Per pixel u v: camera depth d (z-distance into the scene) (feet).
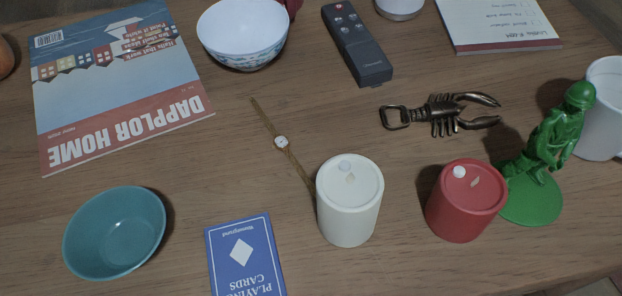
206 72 1.799
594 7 4.149
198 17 2.033
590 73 1.364
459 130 1.557
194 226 1.367
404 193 1.408
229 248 1.250
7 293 1.260
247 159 1.517
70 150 1.555
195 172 1.493
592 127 1.325
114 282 1.266
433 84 1.703
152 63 1.824
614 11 4.099
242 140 1.570
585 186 1.396
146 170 1.507
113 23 2.006
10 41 1.982
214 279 1.196
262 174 1.476
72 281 1.274
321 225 1.263
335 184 1.140
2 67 1.755
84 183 1.484
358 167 1.169
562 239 1.290
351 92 1.694
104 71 1.806
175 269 1.283
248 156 1.525
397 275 1.244
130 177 1.492
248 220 1.303
